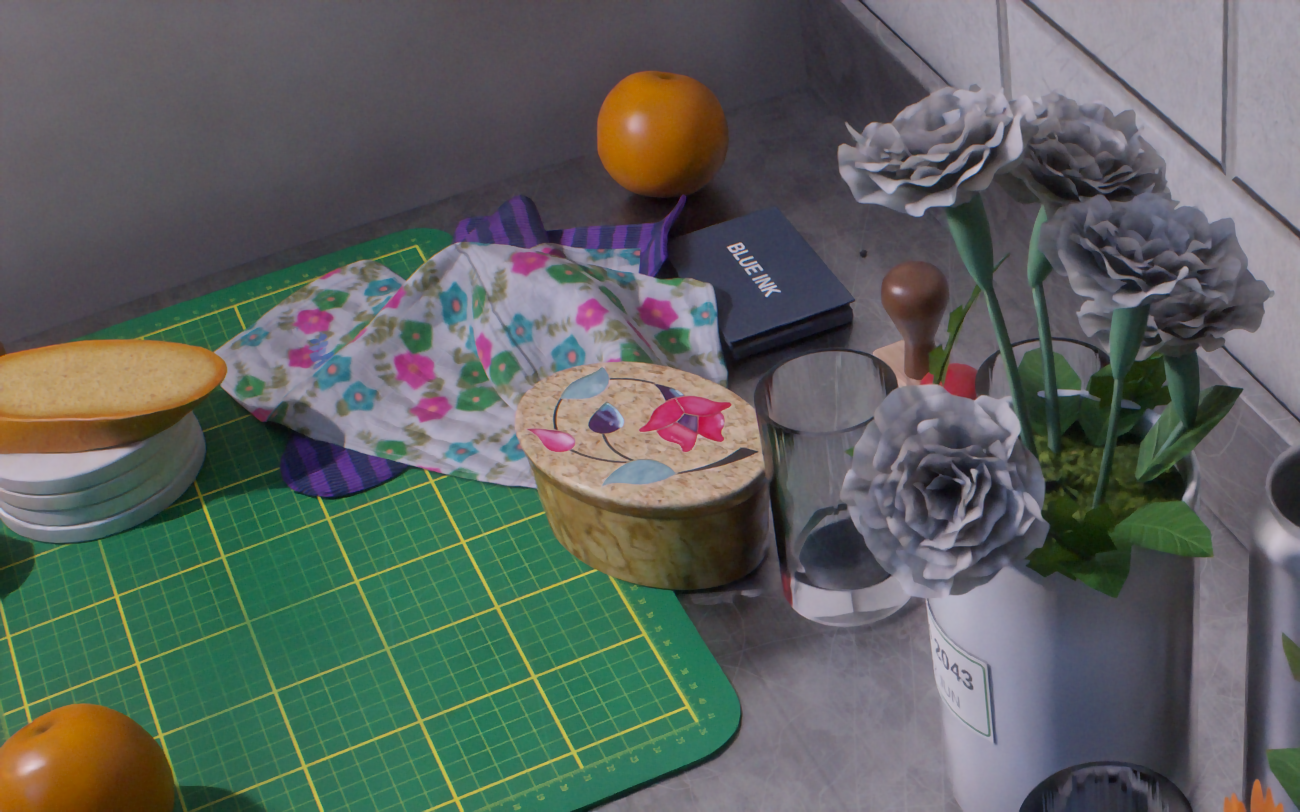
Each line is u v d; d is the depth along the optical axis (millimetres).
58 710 801
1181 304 708
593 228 1137
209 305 1098
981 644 757
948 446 669
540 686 894
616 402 943
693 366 1042
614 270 1064
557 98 1206
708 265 1091
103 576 948
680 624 920
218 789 854
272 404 1031
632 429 930
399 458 997
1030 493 667
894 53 1112
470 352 1049
